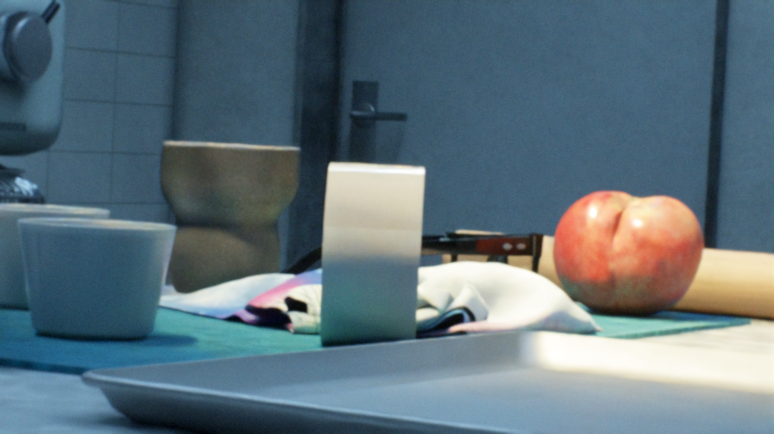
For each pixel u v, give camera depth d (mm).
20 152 3276
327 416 800
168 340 1157
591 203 1468
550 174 4404
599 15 4352
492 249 1522
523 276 1317
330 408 799
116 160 4549
